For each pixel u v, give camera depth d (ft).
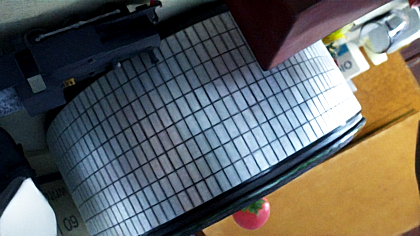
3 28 0.386
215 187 0.527
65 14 0.423
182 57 0.551
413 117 2.447
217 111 0.540
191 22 0.565
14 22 0.387
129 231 0.578
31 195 0.223
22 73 0.384
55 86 0.393
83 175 0.619
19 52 0.390
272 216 2.719
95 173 0.596
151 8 0.452
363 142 2.518
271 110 0.553
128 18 0.444
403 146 2.511
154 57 0.458
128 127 0.558
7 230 0.199
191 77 0.546
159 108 0.547
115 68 0.442
